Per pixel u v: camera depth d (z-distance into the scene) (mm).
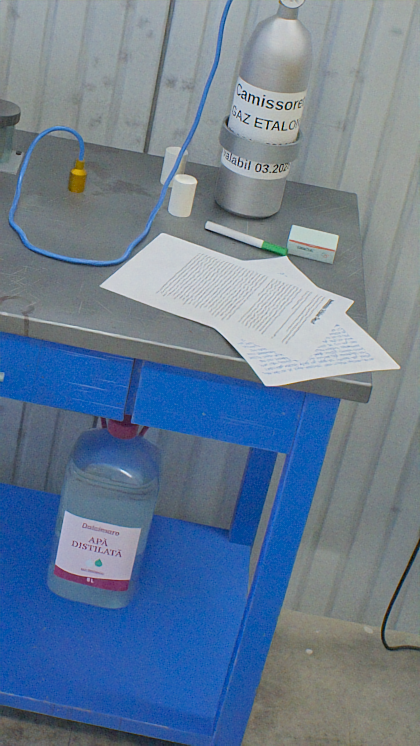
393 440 2634
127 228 2203
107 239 2164
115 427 2378
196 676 2356
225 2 2347
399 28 2314
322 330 2002
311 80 2377
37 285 2017
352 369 1921
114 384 1994
